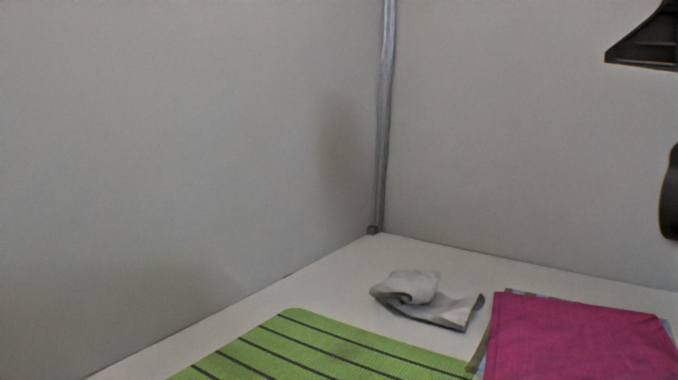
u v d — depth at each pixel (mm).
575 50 707
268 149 637
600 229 740
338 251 855
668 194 237
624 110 681
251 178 615
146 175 461
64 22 345
